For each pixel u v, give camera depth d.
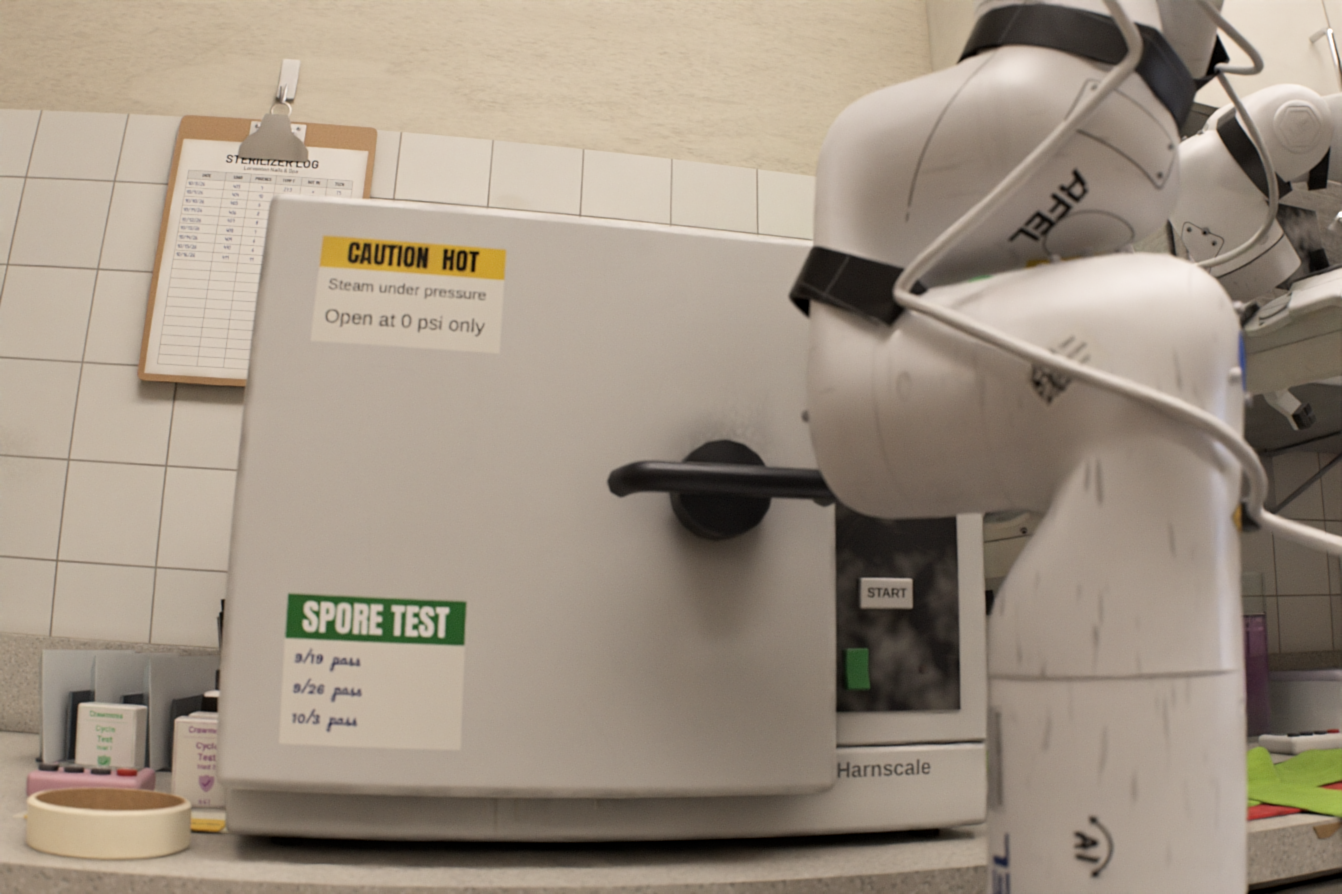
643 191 1.200
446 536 0.515
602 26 1.238
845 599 0.594
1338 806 0.583
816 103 1.280
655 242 0.573
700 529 0.525
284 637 0.487
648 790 0.510
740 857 0.540
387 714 0.490
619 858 0.533
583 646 0.518
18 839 0.459
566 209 1.174
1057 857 0.312
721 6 1.282
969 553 0.618
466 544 0.516
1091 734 0.314
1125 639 0.315
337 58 1.154
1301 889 0.583
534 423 0.537
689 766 0.516
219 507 1.022
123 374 1.027
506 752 0.498
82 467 0.998
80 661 0.801
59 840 0.436
